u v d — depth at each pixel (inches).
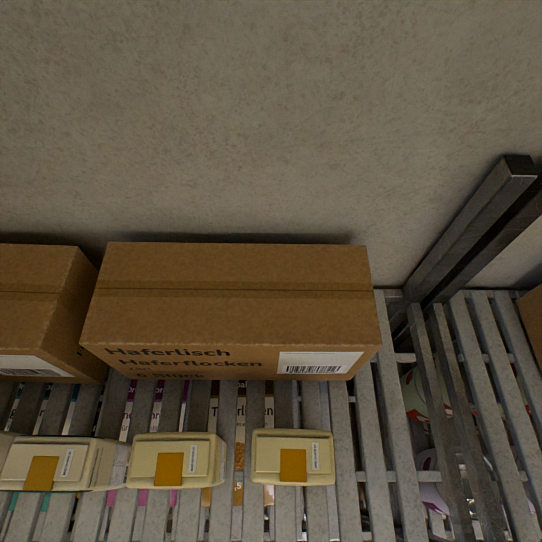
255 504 20.92
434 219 21.73
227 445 22.50
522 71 13.71
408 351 45.57
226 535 20.13
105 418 23.14
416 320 27.45
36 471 15.94
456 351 31.75
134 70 13.66
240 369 21.75
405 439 22.93
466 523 20.82
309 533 20.28
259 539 20.07
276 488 21.37
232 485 21.44
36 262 20.00
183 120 15.60
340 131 16.11
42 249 20.46
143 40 12.71
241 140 16.54
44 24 12.25
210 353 18.89
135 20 12.15
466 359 25.85
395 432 23.14
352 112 15.26
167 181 18.87
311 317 18.68
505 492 21.58
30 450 16.38
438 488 31.43
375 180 18.81
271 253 20.71
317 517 20.67
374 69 13.63
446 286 25.95
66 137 16.38
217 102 14.84
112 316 18.43
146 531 20.13
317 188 19.34
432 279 24.88
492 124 15.80
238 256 20.55
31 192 19.61
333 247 21.04
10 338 17.69
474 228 19.67
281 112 15.25
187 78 13.93
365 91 14.42
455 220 20.87
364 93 14.49
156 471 16.06
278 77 13.90
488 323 27.29
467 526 20.75
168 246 20.79
